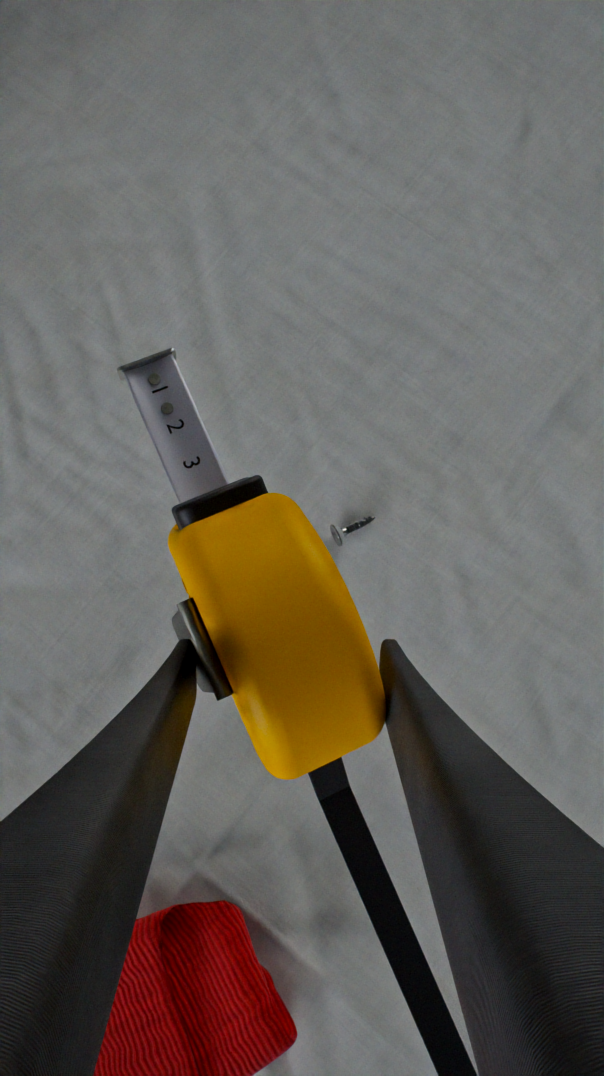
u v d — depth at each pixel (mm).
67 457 374
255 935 329
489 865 82
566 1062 59
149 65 412
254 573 134
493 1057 71
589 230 377
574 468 356
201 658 138
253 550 137
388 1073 316
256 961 316
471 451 361
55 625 359
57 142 407
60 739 350
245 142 399
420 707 124
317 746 139
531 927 72
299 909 330
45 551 366
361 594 352
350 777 338
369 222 386
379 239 384
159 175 399
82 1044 72
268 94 403
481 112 393
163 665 143
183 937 324
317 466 365
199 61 410
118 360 382
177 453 185
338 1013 321
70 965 71
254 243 388
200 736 346
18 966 66
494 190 385
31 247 396
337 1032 320
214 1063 305
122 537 365
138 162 401
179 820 340
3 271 395
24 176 404
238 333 380
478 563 351
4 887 76
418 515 357
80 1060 72
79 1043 71
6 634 360
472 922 80
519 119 391
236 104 404
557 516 353
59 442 376
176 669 141
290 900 330
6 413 381
